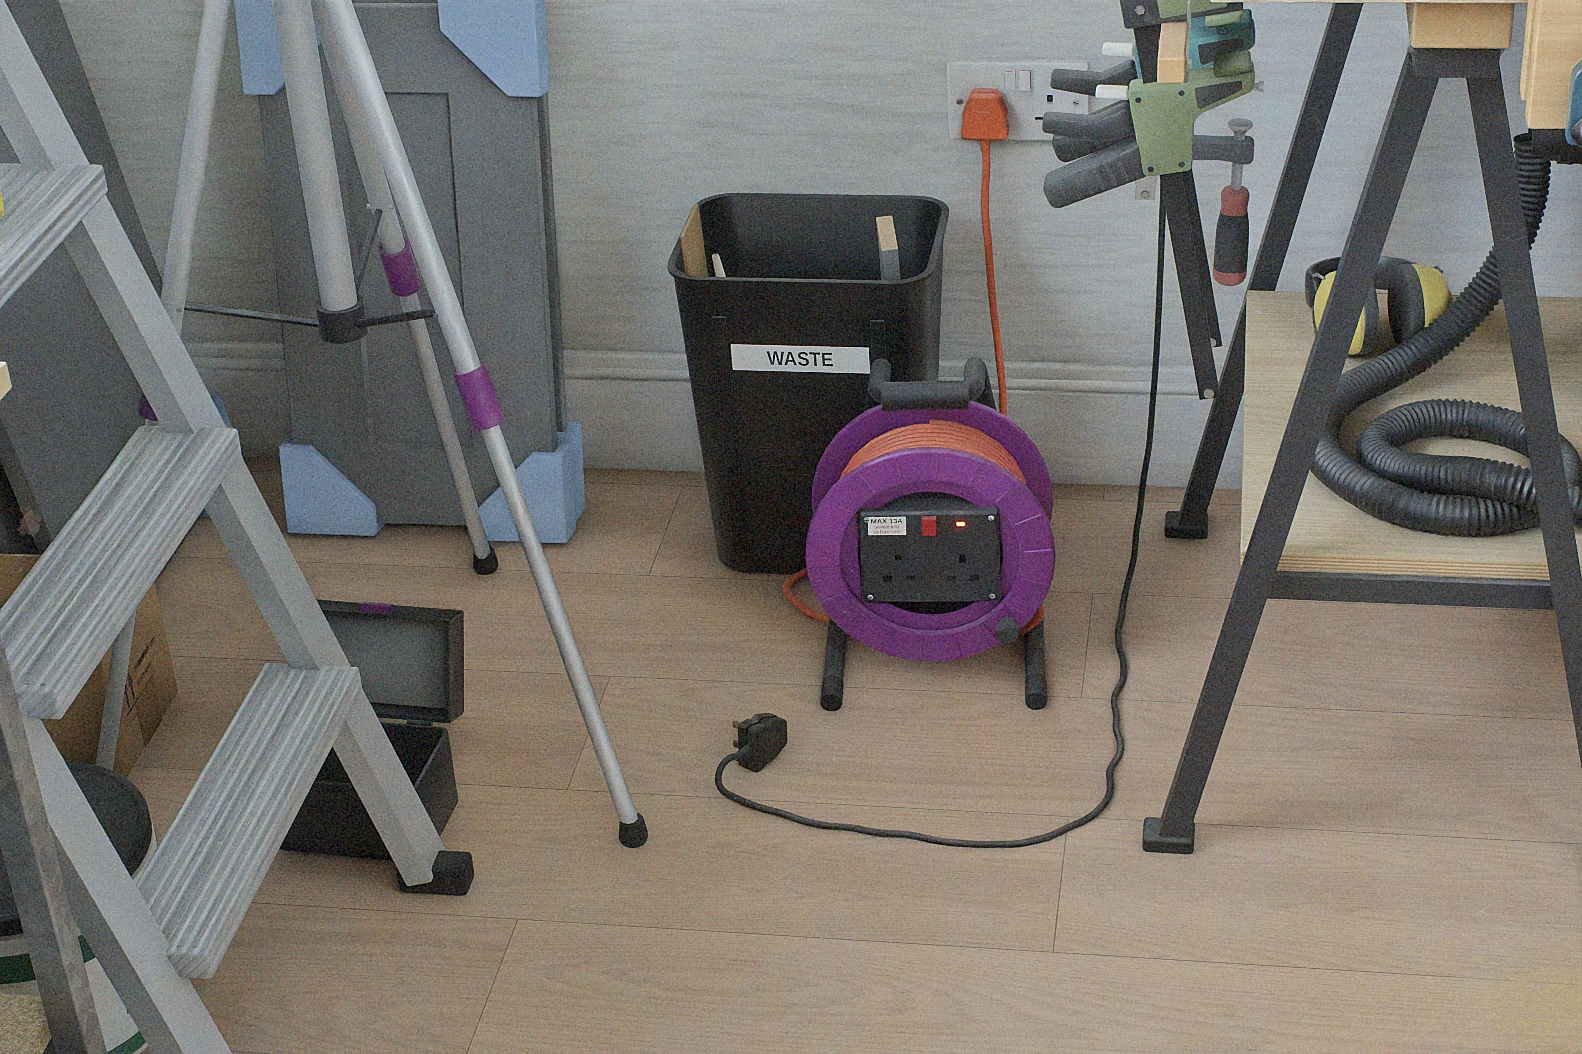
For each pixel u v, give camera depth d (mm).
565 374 2932
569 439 2840
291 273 2788
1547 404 2051
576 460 2864
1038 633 2616
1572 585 2132
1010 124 2700
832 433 2657
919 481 2460
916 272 2751
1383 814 2367
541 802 2451
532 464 2808
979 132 2686
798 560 2755
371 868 2379
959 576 2503
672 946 2263
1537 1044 2101
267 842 2015
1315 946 2218
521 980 2236
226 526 2147
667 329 2900
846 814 2410
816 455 2676
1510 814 2357
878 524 2478
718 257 2706
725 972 2230
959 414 2528
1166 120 1988
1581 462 2248
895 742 2502
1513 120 2622
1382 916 2246
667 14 2706
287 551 2204
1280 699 2529
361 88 2150
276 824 2033
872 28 2678
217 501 2135
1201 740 2270
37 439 2594
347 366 2816
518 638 2694
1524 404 2054
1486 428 2318
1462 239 2697
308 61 2189
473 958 2264
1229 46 2043
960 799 2420
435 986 2235
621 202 2827
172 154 2884
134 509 2001
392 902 2336
